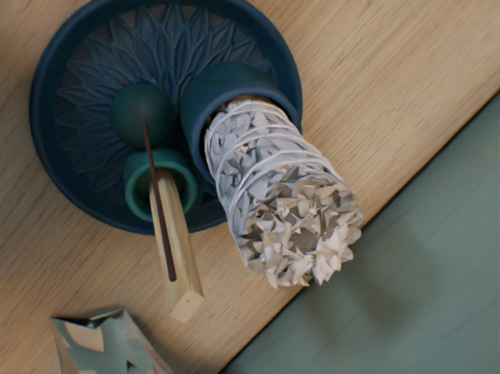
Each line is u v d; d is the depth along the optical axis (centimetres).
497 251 27.6
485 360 25.1
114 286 32.8
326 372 31.8
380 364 29.3
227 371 38.7
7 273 30.7
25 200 28.9
